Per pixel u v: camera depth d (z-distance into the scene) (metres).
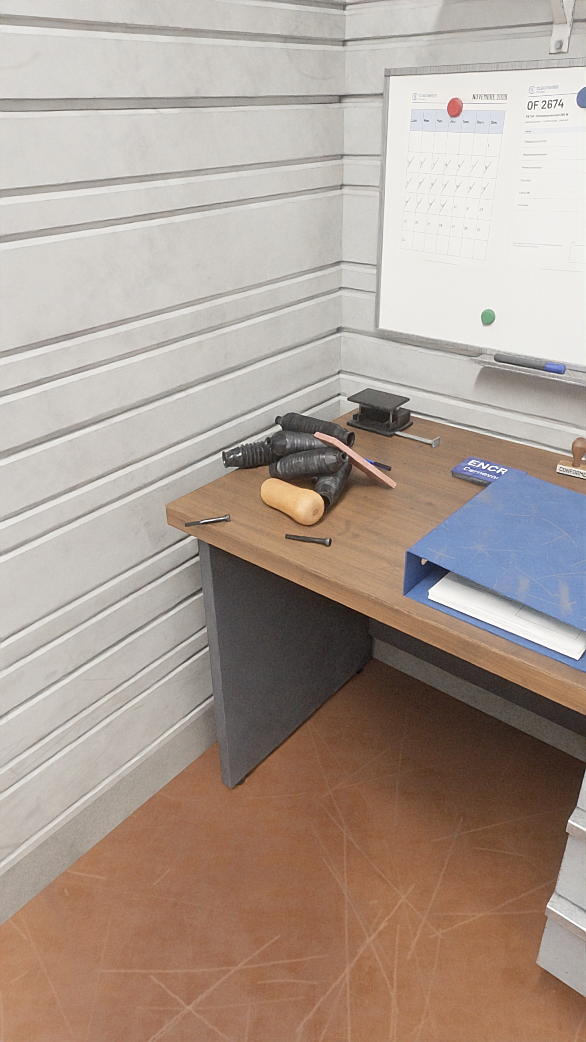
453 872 1.473
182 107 1.157
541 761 1.713
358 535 1.171
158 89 1.101
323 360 1.637
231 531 1.189
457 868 1.480
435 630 0.977
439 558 0.971
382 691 1.923
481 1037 1.218
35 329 1.065
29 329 1.057
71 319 1.106
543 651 0.914
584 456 1.412
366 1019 1.244
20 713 1.270
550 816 1.583
